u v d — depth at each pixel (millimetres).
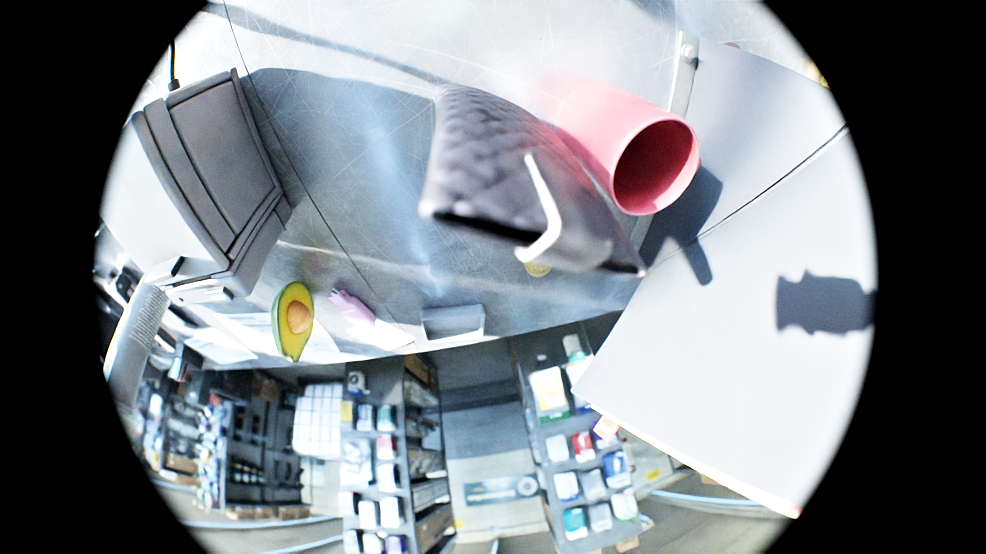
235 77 98
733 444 62
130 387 76
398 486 1439
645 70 157
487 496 3004
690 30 116
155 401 1574
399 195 236
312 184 203
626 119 125
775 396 56
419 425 2120
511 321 466
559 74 164
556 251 68
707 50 119
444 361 3121
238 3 56
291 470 2667
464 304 399
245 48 89
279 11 79
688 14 104
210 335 359
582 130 162
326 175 201
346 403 1772
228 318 328
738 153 142
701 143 183
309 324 287
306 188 204
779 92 75
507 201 62
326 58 124
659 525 1540
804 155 77
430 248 297
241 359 457
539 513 2747
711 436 77
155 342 340
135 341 98
